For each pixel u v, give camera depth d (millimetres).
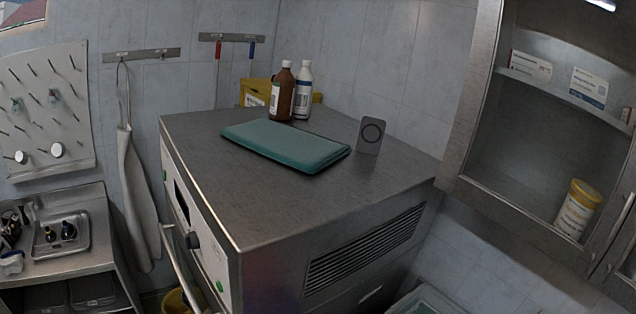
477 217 805
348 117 1074
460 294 868
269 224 436
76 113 1003
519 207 437
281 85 855
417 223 752
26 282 609
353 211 507
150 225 1523
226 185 518
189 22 1212
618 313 331
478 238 805
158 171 1450
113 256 935
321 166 634
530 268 646
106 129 1157
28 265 667
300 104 930
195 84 1390
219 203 463
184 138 683
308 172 597
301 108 936
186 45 1261
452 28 762
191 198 542
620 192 250
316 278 525
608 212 272
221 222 420
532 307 625
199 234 545
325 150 691
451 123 842
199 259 611
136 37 1073
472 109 493
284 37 1485
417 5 840
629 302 194
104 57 1003
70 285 1013
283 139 724
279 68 1569
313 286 537
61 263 775
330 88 1270
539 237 398
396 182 634
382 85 1040
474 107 488
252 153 662
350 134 892
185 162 571
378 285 807
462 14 720
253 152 668
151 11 1060
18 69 685
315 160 627
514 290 689
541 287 606
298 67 1429
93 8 856
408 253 846
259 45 1521
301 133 786
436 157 908
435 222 942
